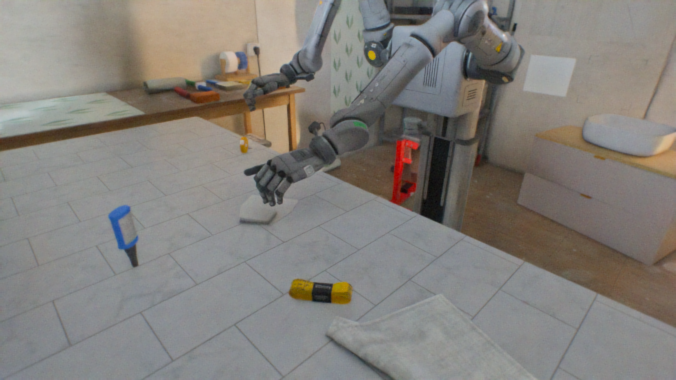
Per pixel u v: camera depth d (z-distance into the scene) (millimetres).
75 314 531
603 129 2011
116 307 545
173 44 1951
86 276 606
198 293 575
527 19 2631
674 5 2092
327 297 556
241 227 749
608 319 542
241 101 1716
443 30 737
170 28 1916
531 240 2125
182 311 541
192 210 807
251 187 915
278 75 1089
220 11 2071
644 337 513
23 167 999
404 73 739
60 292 571
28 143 1238
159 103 1600
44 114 1408
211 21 2054
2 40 1487
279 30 2375
